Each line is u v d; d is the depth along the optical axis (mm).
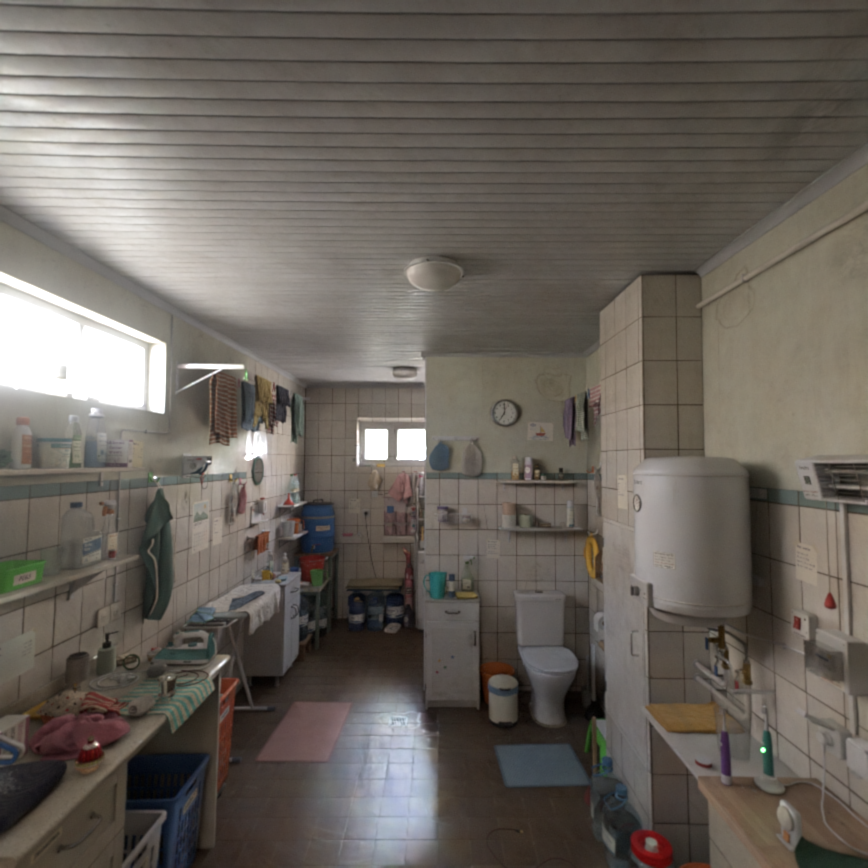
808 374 1695
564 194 1705
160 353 2934
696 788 2264
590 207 1791
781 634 1825
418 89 1230
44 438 1937
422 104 1280
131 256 2248
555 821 2613
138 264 2336
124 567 2562
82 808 1508
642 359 2357
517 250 2154
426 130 1379
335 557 5860
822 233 1613
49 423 2069
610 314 2787
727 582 1810
